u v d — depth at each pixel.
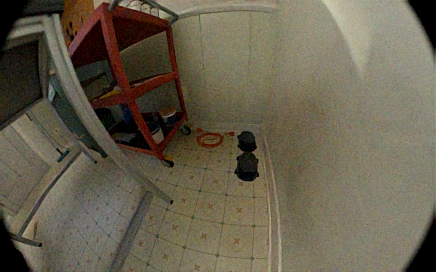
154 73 0.694
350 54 0.085
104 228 0.290
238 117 0.849
